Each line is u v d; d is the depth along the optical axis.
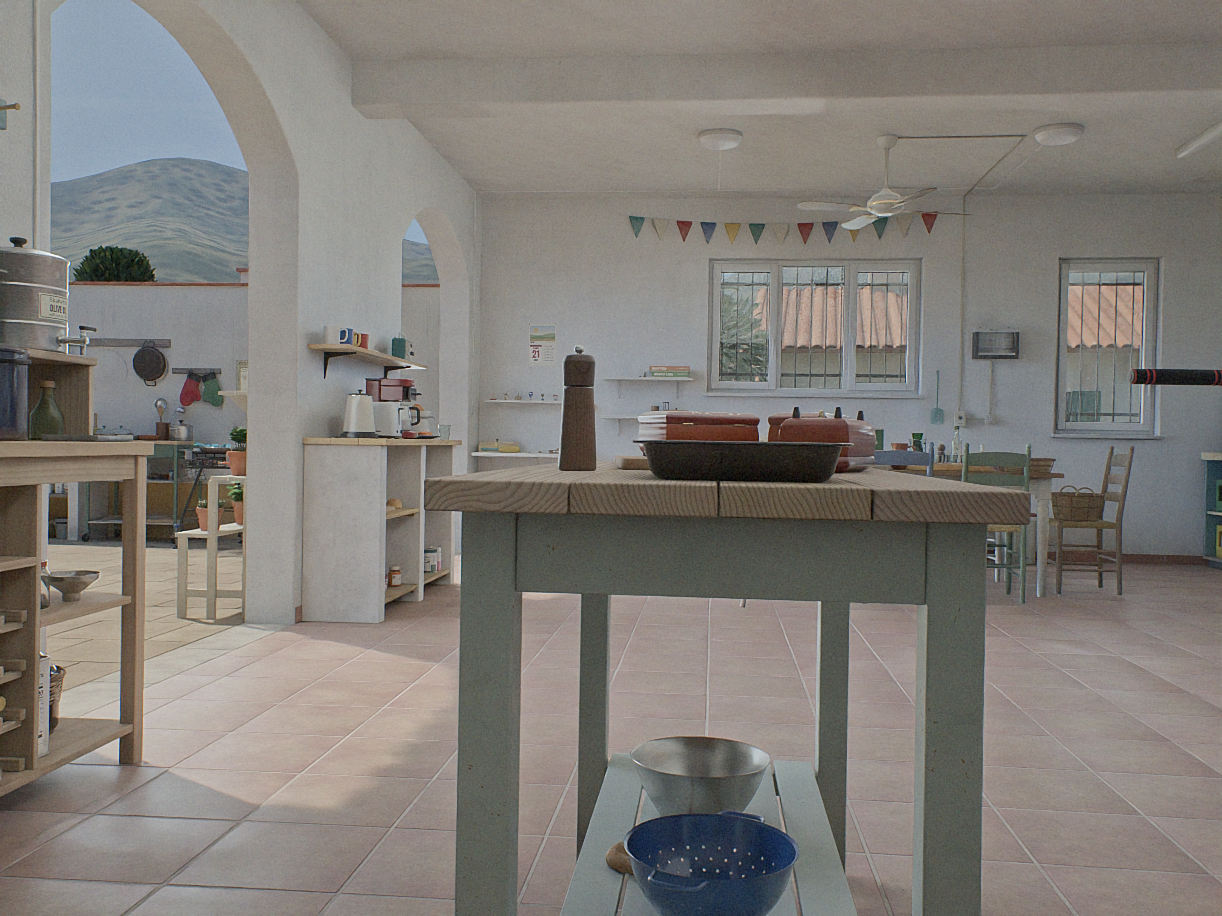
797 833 1.852
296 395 5.144
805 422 1.691
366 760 3.000
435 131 7.137
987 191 8.557
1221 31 5.272
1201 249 8.540
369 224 6.167
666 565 1.158
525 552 1.173
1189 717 3.667
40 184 3.186
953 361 8.734
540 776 2.881
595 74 5.703
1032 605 6.207
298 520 5.189
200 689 3.812
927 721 1.125
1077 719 3.605
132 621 2.934
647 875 1.405
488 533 1.168
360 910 2.053
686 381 8.937
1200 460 8.560
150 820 2.517
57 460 2.586
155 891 2.131
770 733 3.350
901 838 2.477
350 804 2.640
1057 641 5.058
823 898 1.590
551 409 9.059
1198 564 8.567
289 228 5.133
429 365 9.157
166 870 2.231
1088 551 6.733
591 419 1.520
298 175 5.128
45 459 2.541
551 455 8.711
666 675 4.155
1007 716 3.623
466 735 1.173
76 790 2.723
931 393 8.754
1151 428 8.674
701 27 5.284
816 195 8.770
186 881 2.177
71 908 2.052
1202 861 2.386
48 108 3.220
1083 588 7.017
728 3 4.994
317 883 2.173
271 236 5.142
